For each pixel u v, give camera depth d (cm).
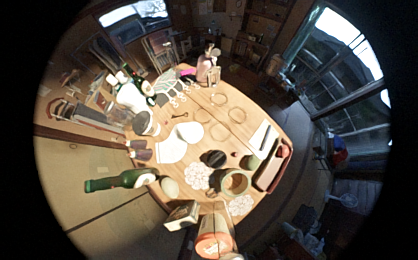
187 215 13.0
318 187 64.2
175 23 93.3
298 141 98.1
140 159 20.1
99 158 34.7
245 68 150.3
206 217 17.6
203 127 29.0
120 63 75.6
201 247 7.7
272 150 25.7
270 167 24.2
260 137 27.7
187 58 164.9
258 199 20.8
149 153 23.7
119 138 81.5
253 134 28.4
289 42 54.3
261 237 48.6
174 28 105.0
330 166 49.4
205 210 19.9
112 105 11.0
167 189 17.2
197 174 24.2
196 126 28.3
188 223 11.8
